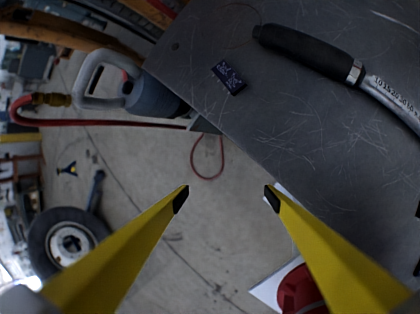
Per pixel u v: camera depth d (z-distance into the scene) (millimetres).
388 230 135
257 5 165
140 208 1531
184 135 1263
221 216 1219
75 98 238
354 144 149
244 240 1172
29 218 3366
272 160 185
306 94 163
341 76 128
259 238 1129
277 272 304
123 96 347
